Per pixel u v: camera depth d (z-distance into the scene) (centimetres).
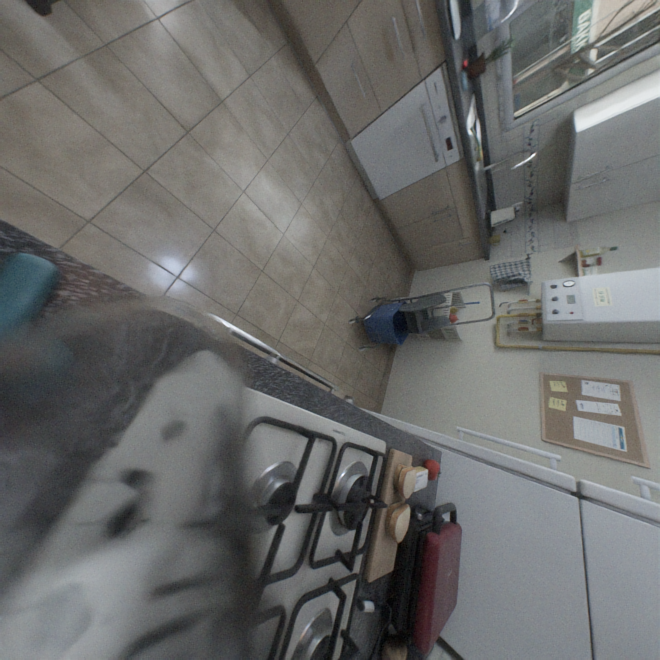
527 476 79.6
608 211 179.8
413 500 73.0
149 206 92.4
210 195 110.4
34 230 70.8
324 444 40.7
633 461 114.5
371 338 193.8
